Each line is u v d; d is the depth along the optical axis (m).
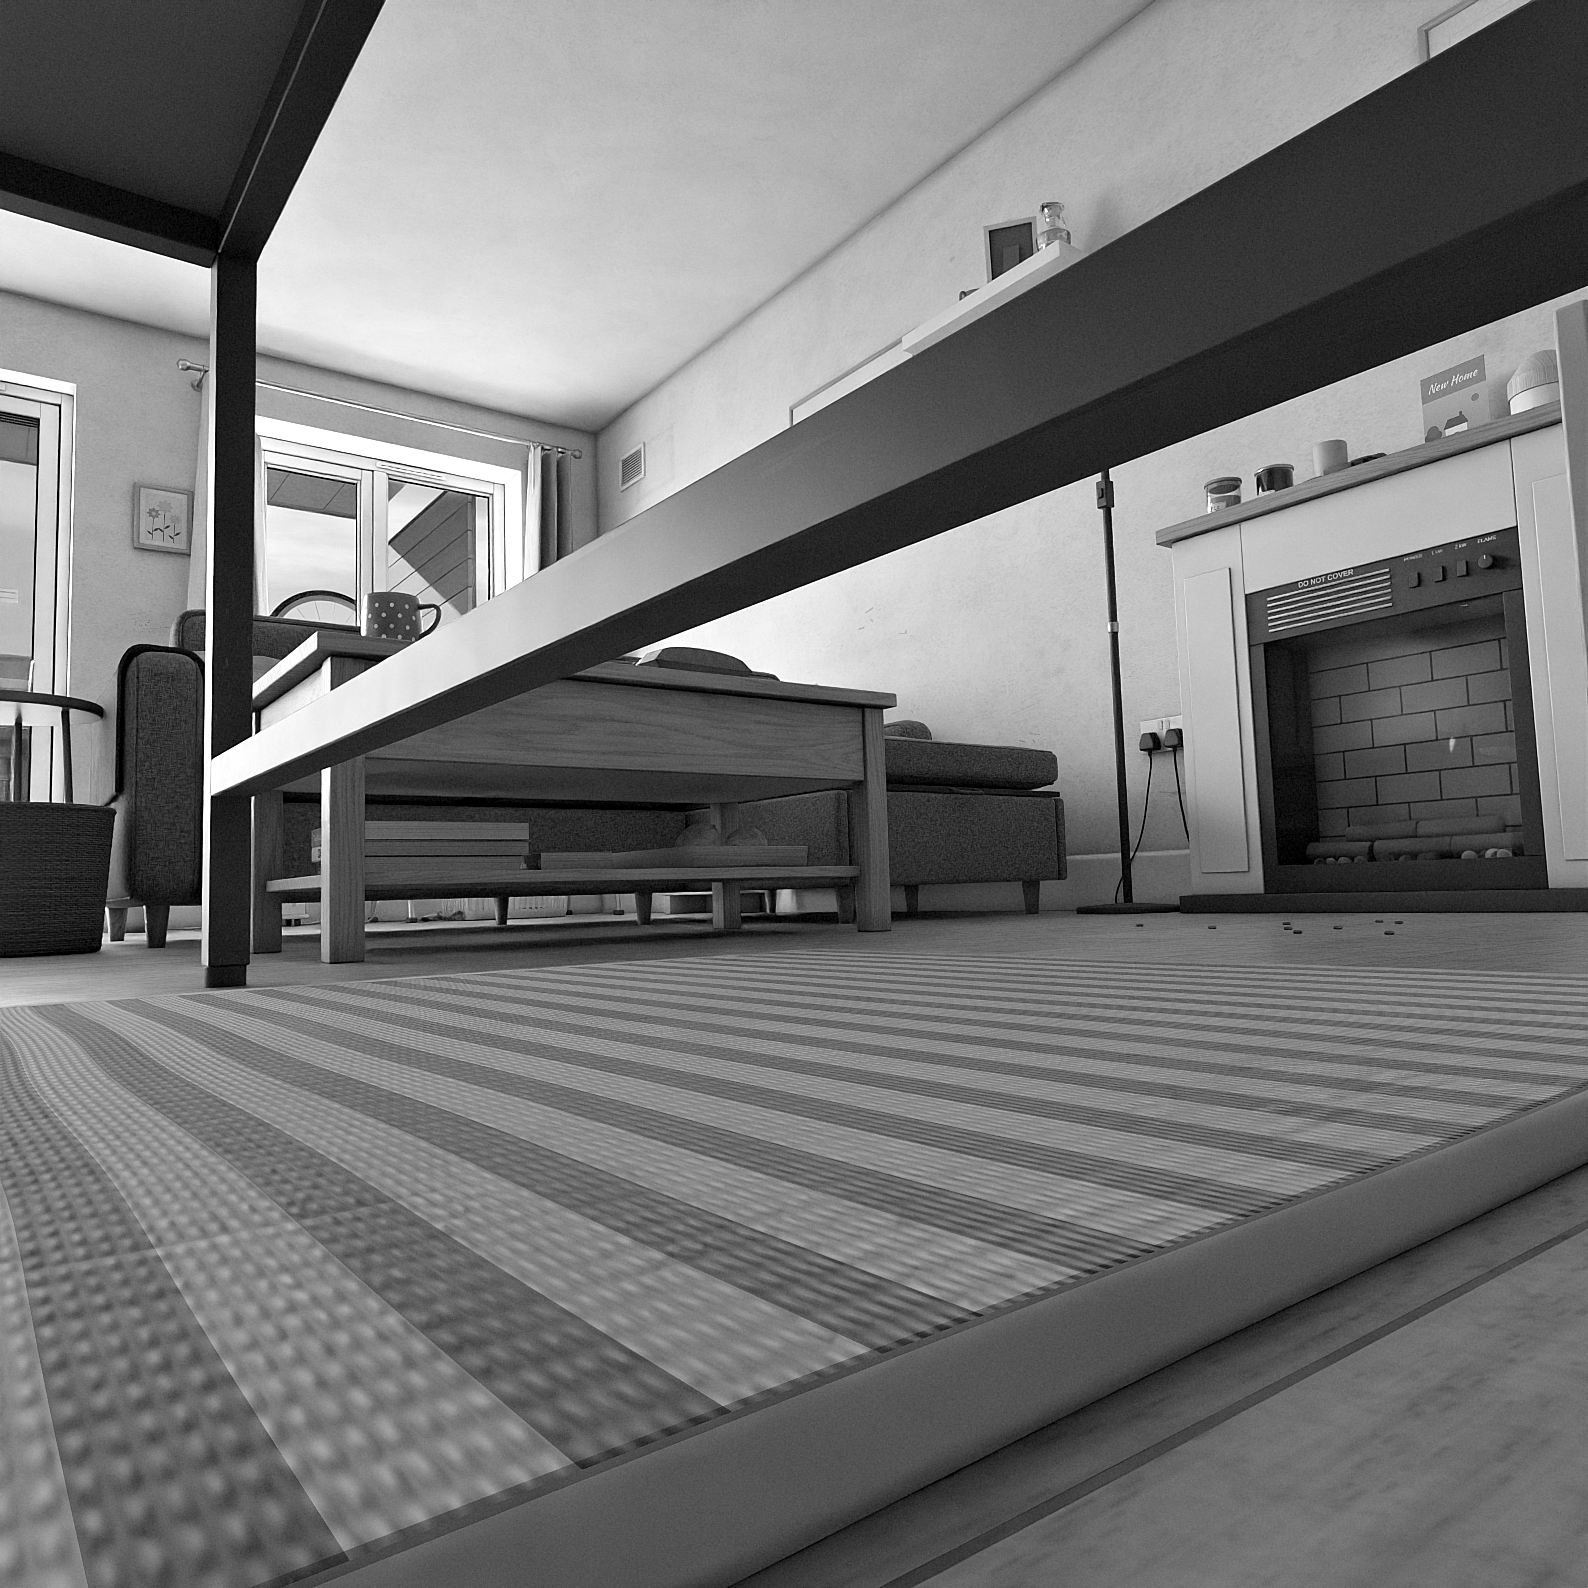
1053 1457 0.145
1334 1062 0.415
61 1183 0.287
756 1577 0.121
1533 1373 0.165
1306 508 2.343
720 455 4.633
